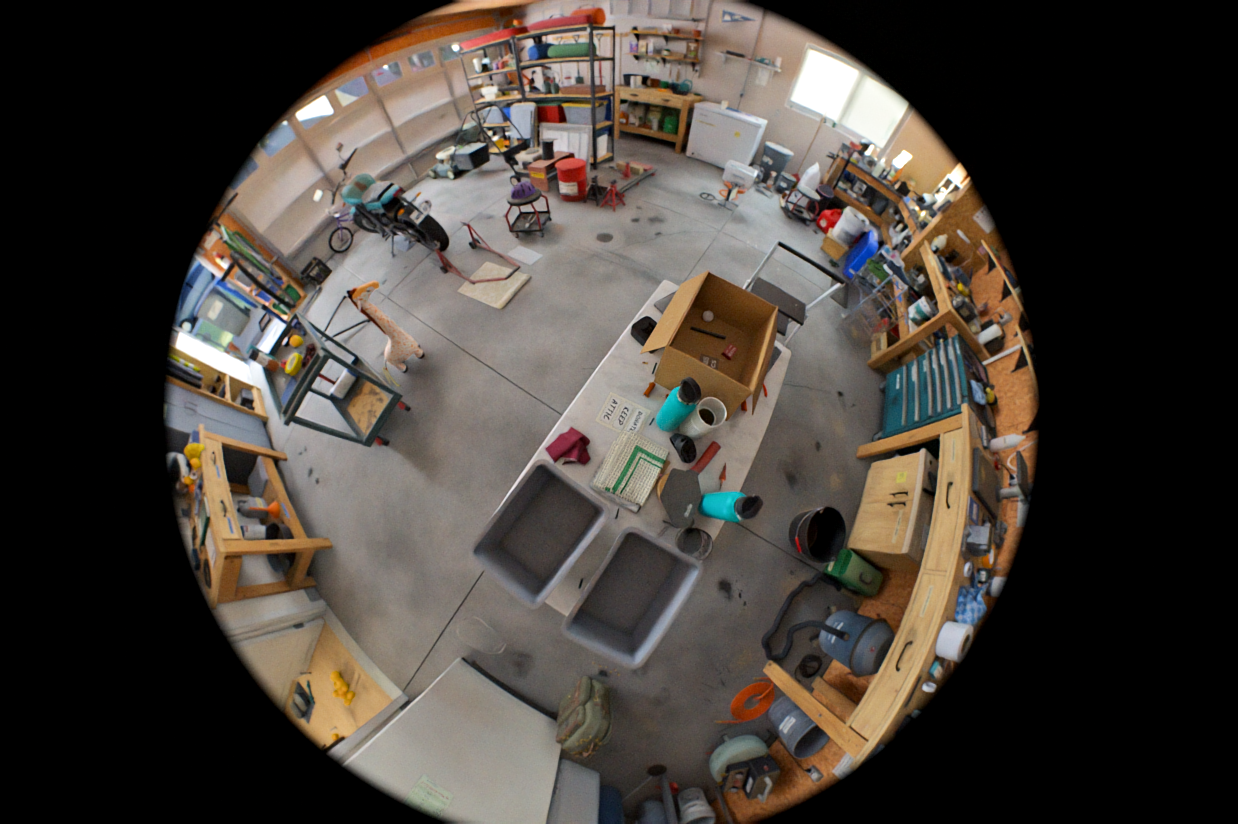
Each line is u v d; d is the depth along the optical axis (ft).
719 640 3.792
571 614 1.720
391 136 6.565
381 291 6.714
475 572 4.302
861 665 2.169
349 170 6.163
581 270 6.477
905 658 1.339
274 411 5.494
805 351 5.666
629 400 2.735
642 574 2.200
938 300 3.093
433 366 5.690
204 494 1.750
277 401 2.624
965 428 2.017
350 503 4.652
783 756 2.207
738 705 3.196
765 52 3.818
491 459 4.992
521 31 3.677
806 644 3.548
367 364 4.931
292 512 3.936
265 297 5.450
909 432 3.372
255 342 6.727
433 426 5.223
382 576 4.166
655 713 3.305
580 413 2.702
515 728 2.519
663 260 6.580
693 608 4.043
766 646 3.552
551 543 2.304
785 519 4.475
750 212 7.615
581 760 2.875
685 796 2.208
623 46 5.832
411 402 5.414
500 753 1.915
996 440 1.689
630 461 2.485
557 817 1.442
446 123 8.137
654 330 2.634
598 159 8.388
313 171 4.813
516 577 1.975
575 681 3.606
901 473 3.416
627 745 3.024
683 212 7.417
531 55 4.472
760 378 2.228
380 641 3.644
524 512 2.390
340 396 4.649
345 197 4.648
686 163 8.932
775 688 3.268
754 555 4.297
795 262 6.754
